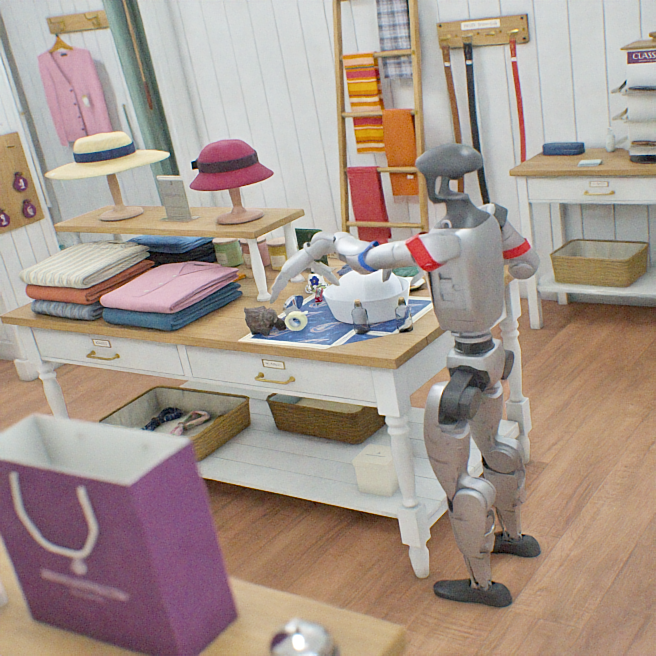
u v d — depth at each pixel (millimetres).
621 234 4288
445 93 4429
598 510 2900
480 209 2322
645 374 3715
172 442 1188
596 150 4114
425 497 2772
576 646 2366
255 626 1259
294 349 2513
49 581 1270
